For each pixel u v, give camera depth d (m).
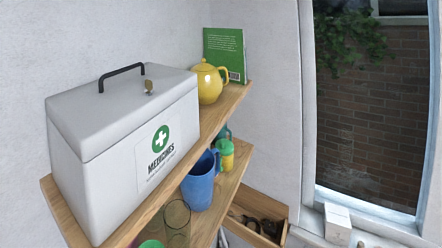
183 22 0.721
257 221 0.701
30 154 0.302
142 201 0.268
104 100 0.309
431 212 0.443
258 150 0.747
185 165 0.342
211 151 0.555
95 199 0.210
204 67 0.588
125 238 0.219
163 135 0.318
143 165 0.276
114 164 0.237
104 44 0.444
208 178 0.476
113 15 0.470
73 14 0.389
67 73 0.370
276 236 0.622
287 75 0.684
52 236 0.306
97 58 0.426
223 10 0.864
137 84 0.374
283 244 0.561
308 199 0.698
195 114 0.406
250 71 0.779
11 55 0.297
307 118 0.722
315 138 0.699
